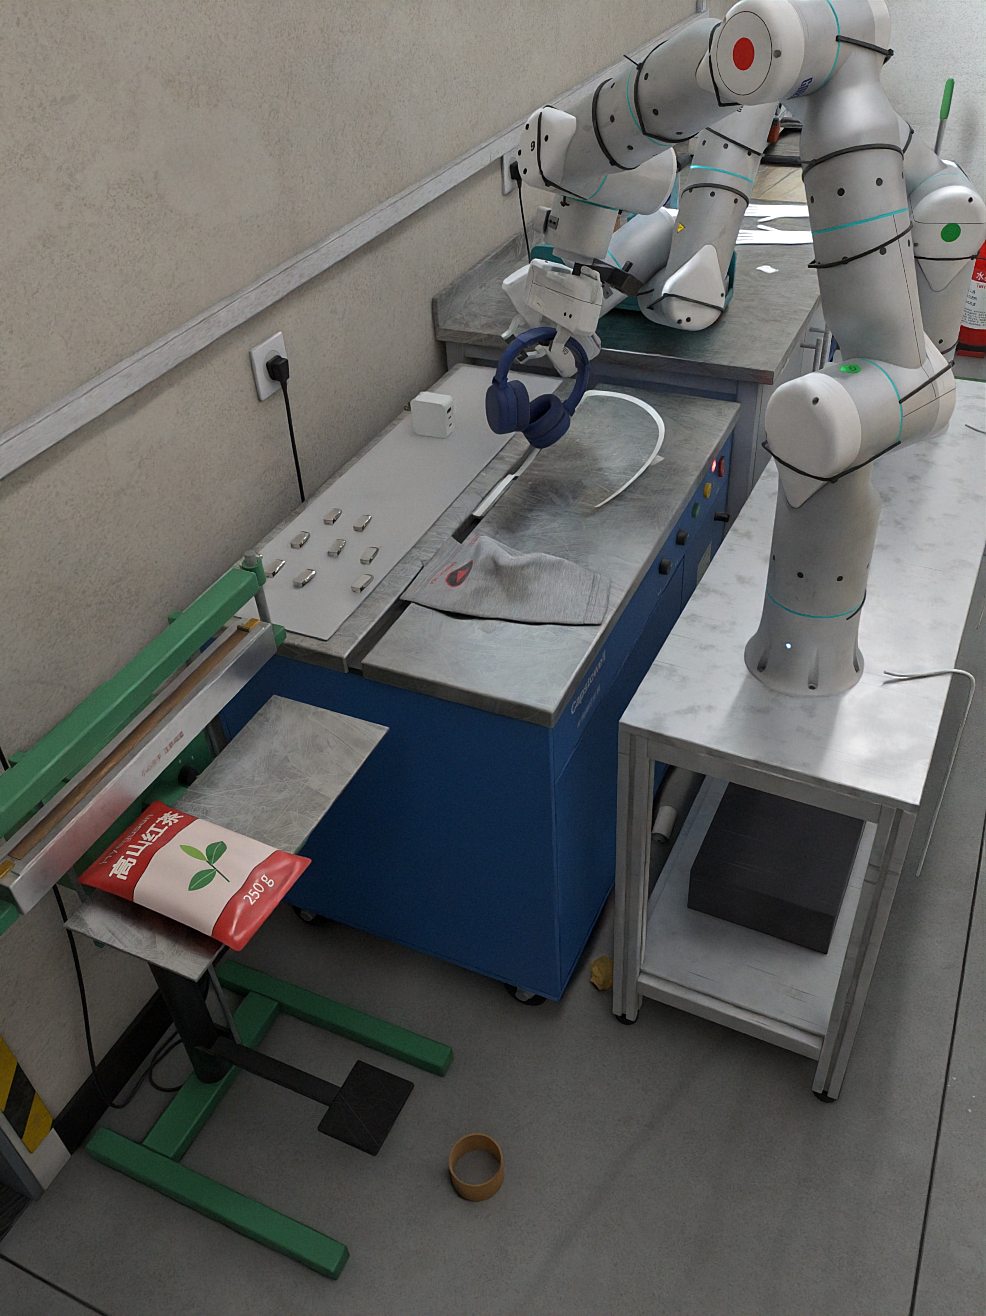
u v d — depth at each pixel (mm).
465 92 2102
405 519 1695
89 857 1228
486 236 2325
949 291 1779
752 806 1870
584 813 1626
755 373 1970
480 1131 1704
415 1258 1562
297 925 2035
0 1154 1564
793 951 1755
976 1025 1799
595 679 1512
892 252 1171
